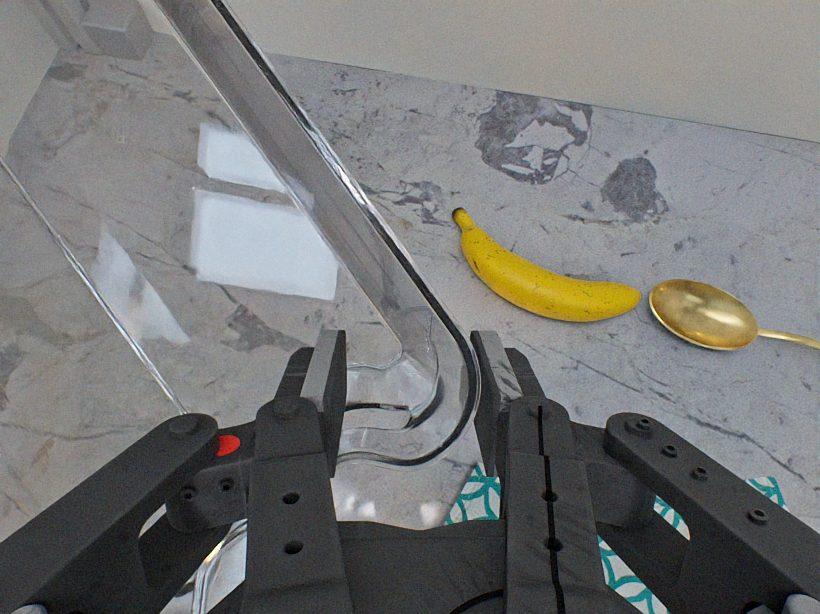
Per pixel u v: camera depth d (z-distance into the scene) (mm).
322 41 476
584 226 443
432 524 358
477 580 71
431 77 493
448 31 442
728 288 427
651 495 101
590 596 60
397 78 494
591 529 72
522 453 88
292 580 64
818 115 453
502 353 133
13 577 69
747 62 418
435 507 362
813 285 430
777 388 398
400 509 361
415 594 69
